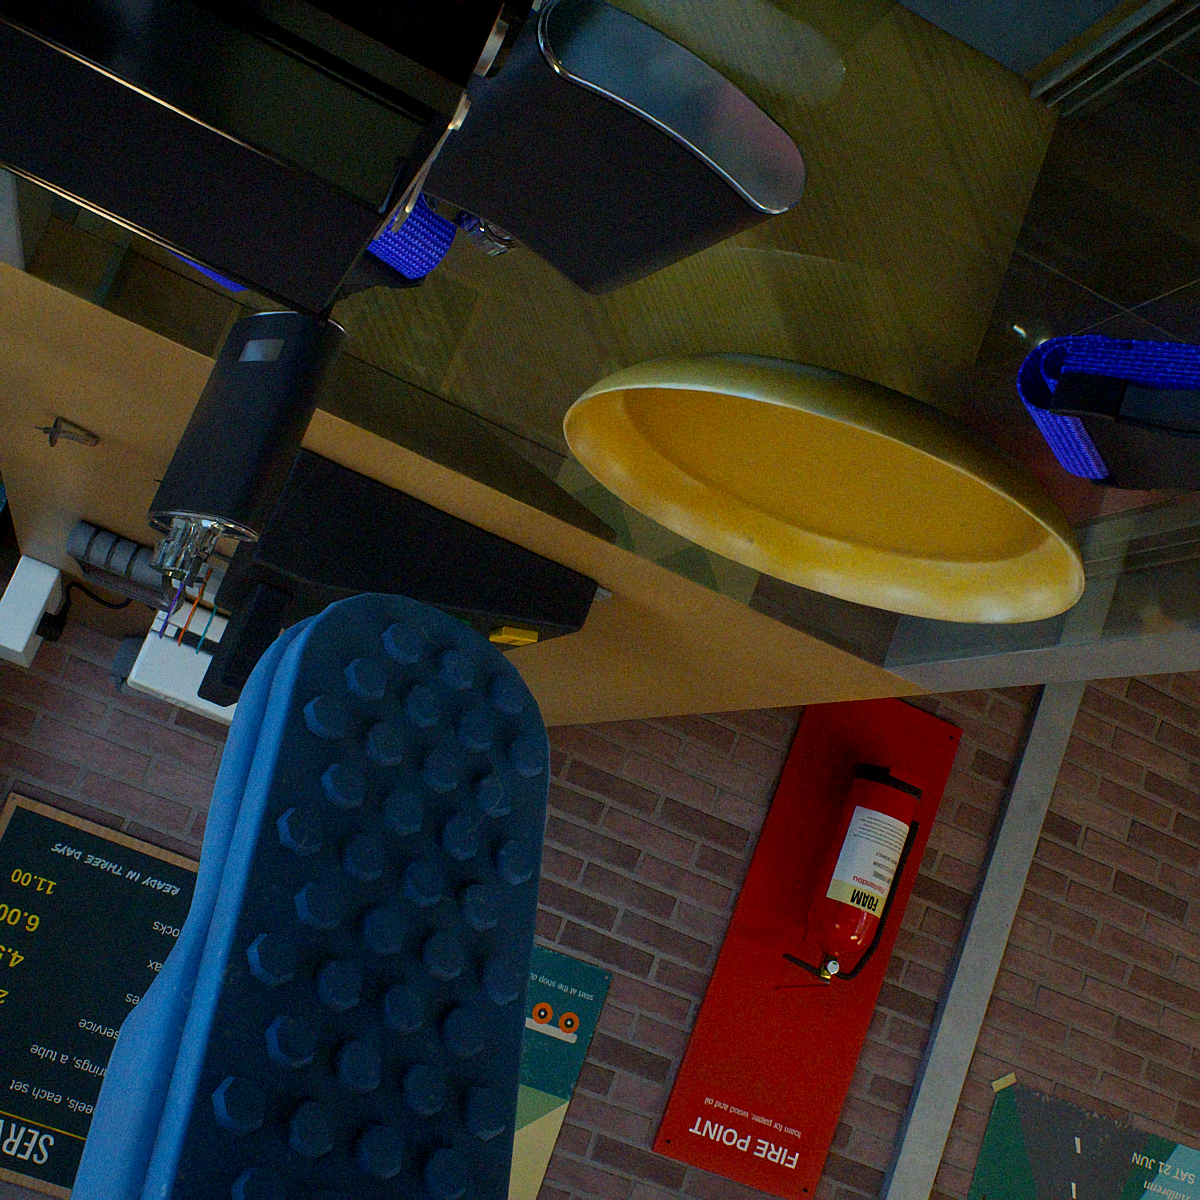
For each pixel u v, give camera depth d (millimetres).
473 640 110
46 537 1960
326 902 90
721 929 3312
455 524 1081
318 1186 82
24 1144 2830
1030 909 3548
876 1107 3380
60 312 958
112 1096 88
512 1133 91
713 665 1238
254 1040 84
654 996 3250
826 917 3215
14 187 777
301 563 1045
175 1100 81
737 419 692
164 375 1010
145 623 2505
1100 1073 3563
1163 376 506
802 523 799
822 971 3235
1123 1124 3561
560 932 3204
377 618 105
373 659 103
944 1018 3426
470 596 1079
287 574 1042
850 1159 3351
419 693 103
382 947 91
